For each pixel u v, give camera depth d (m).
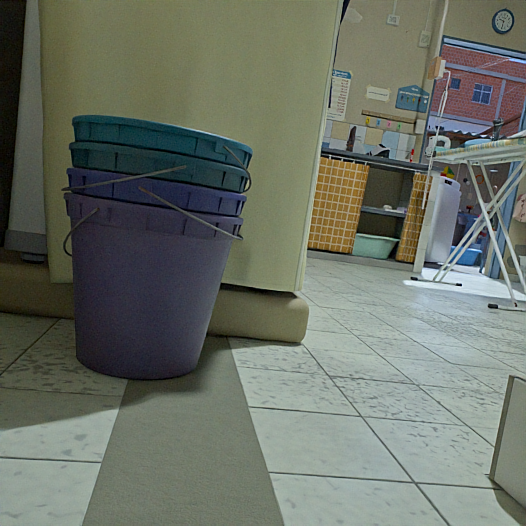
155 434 0.670
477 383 1.141
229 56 1.119
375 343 1.383
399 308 2.081
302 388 0.930
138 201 0.769
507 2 4.513
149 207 0.764
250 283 1.184
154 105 1.100
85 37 1.022
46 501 0.499
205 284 0.863
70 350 0.953
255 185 1.166
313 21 1.124
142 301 0.810
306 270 3.020
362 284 2.733
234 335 1.206
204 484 0.570
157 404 0.766
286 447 0.687
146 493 0.537
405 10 4.388
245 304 1.190
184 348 0.875
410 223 4.083
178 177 0.774
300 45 1.128
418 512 0.580
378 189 4.570
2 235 1.412
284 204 1.168
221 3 1.097
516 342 1.720
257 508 0.540
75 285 0.863
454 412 0.929
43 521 0.470
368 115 4.459
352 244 4.045
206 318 0.908
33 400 0.717
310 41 1.128
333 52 1.158
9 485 0.517
